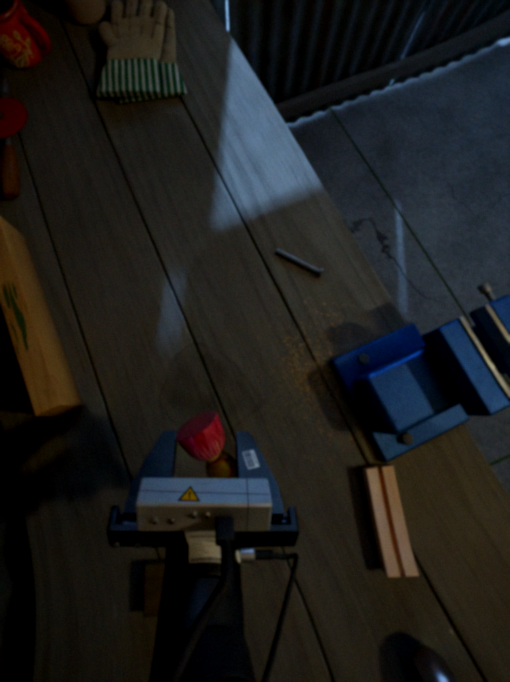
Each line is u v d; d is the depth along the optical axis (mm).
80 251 636
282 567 493
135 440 545
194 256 629
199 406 557
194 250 632
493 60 1872
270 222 644
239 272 618
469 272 1548
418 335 566
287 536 311
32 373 503
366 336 582
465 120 1774
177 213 654
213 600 213
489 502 511
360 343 579
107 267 627
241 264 622
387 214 1635
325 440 539
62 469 536
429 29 1573
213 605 211
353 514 510
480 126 1762
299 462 532
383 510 489
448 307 1506
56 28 794
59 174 683
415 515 507
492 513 507
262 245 632
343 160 1721
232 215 650
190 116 718
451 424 528
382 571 490
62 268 628
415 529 503
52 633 484
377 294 601
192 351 581
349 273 613
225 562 227
